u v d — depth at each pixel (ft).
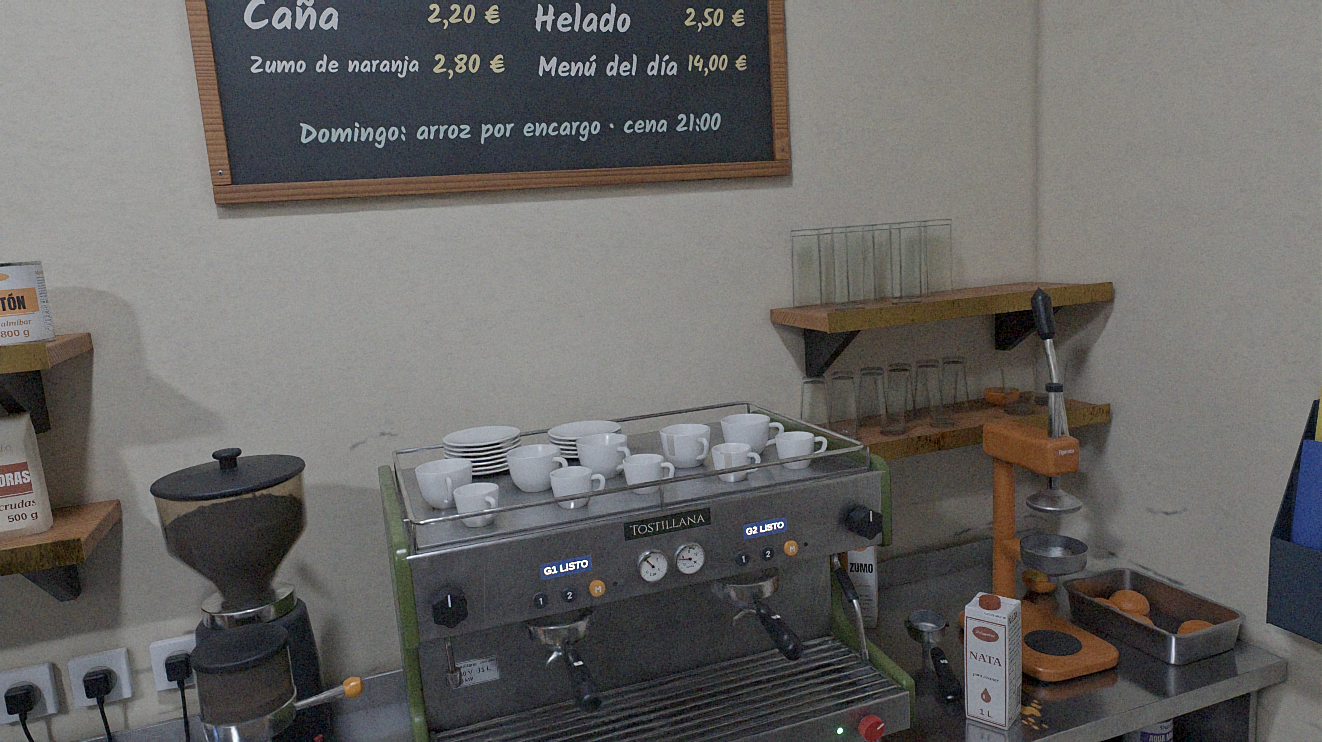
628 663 4.617
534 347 5.441
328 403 5.071
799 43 5.777
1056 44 6.258
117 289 4.635
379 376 5.148
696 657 4.752
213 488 3.973
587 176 5.338
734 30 5.574
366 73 4.875
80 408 4.649
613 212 5.499
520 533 3.816
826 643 5.012
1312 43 4.655
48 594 4.713
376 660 5.363
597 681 4.570
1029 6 6.353
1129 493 6.124
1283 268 4.939
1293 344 4.937
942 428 5.837
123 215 4.599
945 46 6.158
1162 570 5.942
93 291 4.599
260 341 4.904
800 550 4.277
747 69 5.639
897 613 6.083
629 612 4.580
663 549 4.024
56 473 4.651
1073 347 6.442
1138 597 5.817
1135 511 6.094
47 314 4.188
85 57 4.451
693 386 5.844
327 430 5.089
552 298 5.439
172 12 4.554
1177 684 4.973
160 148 4.616
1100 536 6.414
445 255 5.185
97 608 4.803
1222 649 5.256
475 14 5.030
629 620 4.586
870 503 4.381
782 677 4.876
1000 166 6.452
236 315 4.845
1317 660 5.021
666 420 5.810
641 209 5.559
